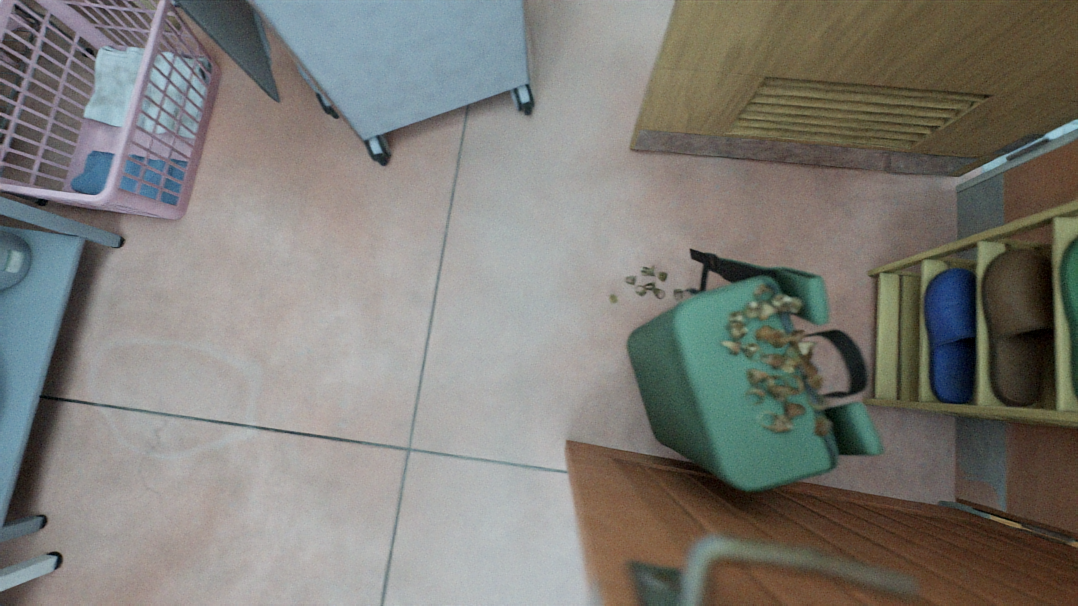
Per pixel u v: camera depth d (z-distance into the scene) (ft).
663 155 4.248
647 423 3.900
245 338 4.056
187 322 4.085
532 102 4.174
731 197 4.179
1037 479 3.174
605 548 1.415
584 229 4.156
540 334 4.023
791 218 4.142
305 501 3.848
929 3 2.401
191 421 3.959
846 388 3.918
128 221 4.230
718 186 4.196
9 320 3.722
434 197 4.221
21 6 3.730
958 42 2.631
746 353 2.326
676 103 3.453
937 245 4.087
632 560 1.353
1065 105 3.054
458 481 3.853
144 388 4.005
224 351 4.042
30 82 4.047
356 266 4.137
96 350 4.060
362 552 3.783
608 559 1.328
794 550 0.940
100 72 4.279
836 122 3.531
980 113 3.219
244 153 4.311
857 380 2.101
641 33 4.432
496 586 3.730
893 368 3.776
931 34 2.595
